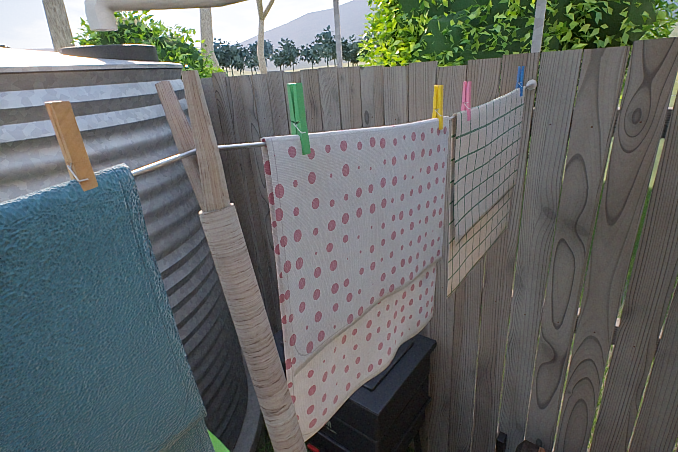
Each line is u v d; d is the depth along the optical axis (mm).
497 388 1539
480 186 911
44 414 265
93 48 1298
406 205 632
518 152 1100
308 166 431
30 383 255
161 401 335
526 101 1131
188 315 1573
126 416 314
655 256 1070
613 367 1240
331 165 462
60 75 1061
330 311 519
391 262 626
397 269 647
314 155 435
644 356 1174
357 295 562
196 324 1625
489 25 4240
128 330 300
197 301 1632
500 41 4031
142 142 1307
